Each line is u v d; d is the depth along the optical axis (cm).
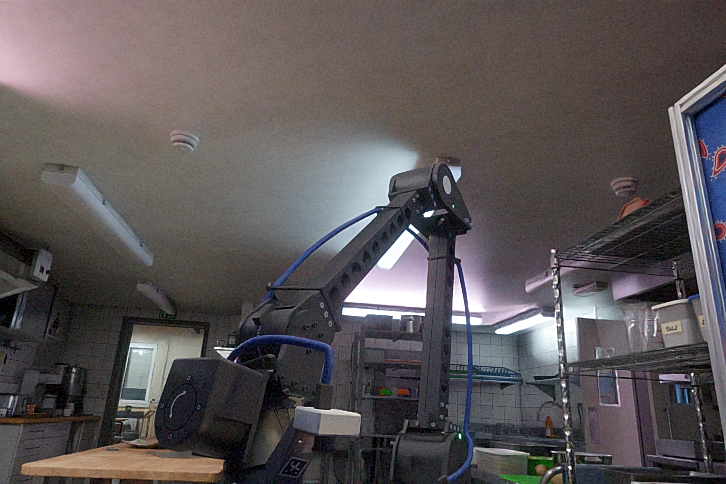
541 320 536.8
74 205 282.0
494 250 355.5
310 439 38.0
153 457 204.1
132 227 347.6
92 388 611.2
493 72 173.0
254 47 167.1
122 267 454.1
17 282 396.0
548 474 161.2
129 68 181.1
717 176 96.9
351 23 154.7
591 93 181.4
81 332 629.2
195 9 152.4
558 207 278.9
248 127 215.3
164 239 369.6
